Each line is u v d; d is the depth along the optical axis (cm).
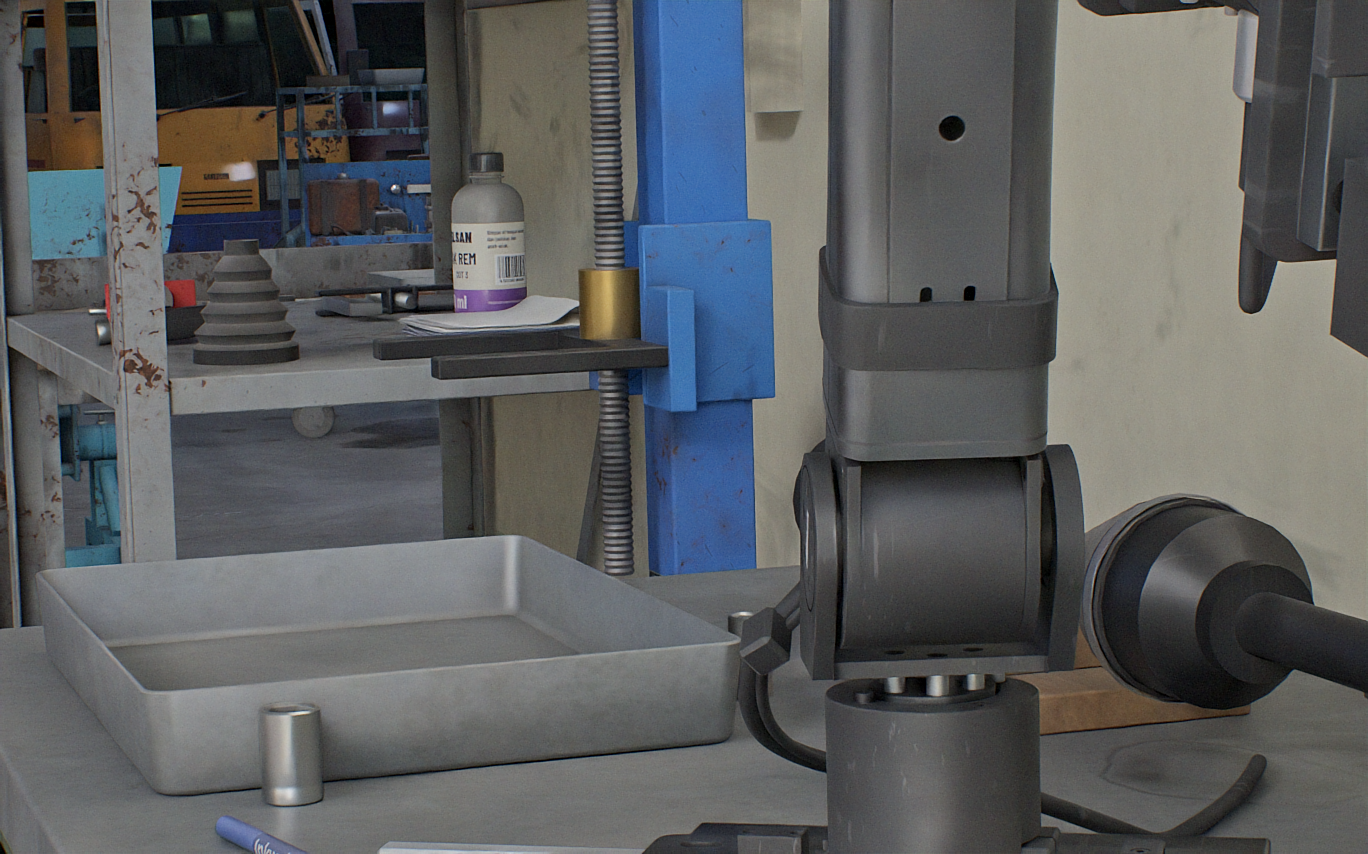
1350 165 42.1
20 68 310.6
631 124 276.3
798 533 242.9
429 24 323.2
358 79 1656.8
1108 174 188.7
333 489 896.8
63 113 1575.9
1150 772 128.8
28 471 314.6
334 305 294.3
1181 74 179.2
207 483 918.4
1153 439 185.2
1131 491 188.4
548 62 299.5
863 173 86.0
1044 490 92.2
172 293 297.4
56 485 436.6
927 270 86.6
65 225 596.3
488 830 122.0
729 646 135.7
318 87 1411.3
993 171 85.7
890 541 89.4
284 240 1303.2
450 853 106.4
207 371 244.4
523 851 106.0
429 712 131.8
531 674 133.0
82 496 896.8
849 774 93.3
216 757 129.2
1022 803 93.2
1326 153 43.1
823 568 90.2
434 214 325.3
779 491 246.3
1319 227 43.4
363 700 130.8
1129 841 94.8
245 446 1010.3
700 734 136.0
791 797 126.2
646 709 135.0
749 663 95.4
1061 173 194.8
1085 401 193.6
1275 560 127.4
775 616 95.8
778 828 98.1
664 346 206.2
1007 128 85.2
